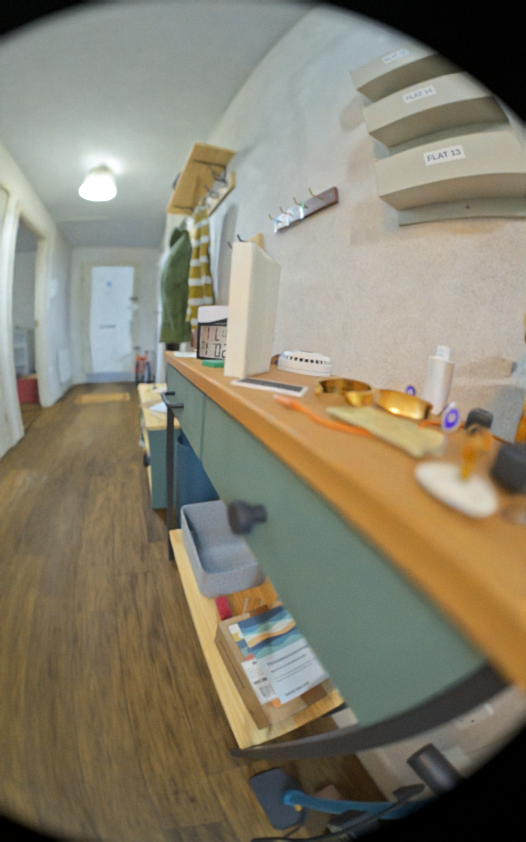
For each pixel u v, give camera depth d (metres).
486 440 0.126
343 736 0.072
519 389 0.155
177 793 0.161
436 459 0.121
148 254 3.651
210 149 0.744
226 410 0.262
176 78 0.480
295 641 0.405
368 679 0.077
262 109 0.486
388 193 0.224
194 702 0.437
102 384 4.016
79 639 0.576
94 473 1.527
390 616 0.079
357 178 0.311
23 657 0.453
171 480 0.818
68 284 3.364
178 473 1.015
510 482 0.070
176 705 0.425
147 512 1.233
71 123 0.715
